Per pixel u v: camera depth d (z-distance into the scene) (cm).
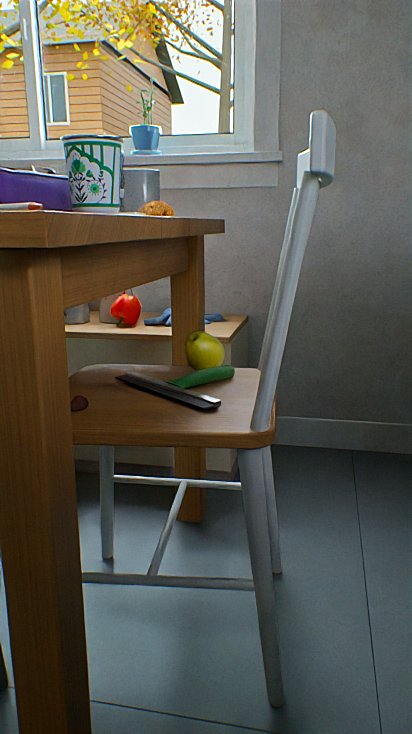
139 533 139.3
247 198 178.0
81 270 72.4
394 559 128.0
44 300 58.5
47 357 59.7
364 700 90.5
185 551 131.5
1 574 123.5
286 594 116.1
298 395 190.1
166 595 116.0
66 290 68.5
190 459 140.0
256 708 89.1
